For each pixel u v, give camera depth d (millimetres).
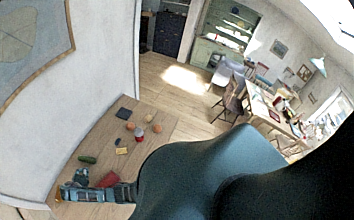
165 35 2898
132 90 1166
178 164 105
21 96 189
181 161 107
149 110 934
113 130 759
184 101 2207
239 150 106
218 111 2222
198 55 2975
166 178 96
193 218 62
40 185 297
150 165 122
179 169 97
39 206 232
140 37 3201
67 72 402
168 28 2718
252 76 2942
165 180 95
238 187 63
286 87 2422
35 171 278
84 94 577
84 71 509
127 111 869
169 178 94
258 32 2163
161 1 2311
